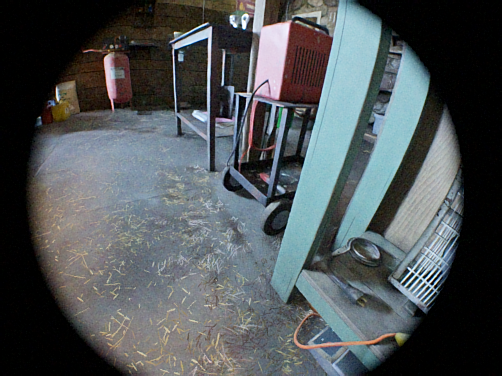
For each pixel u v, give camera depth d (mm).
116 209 898
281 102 653
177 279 631
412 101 437
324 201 386
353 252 543
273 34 605
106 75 2486
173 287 604
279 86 643
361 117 291
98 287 562
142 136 1852
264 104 1096
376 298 424
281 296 604
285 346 484
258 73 722
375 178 577
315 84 701
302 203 441
